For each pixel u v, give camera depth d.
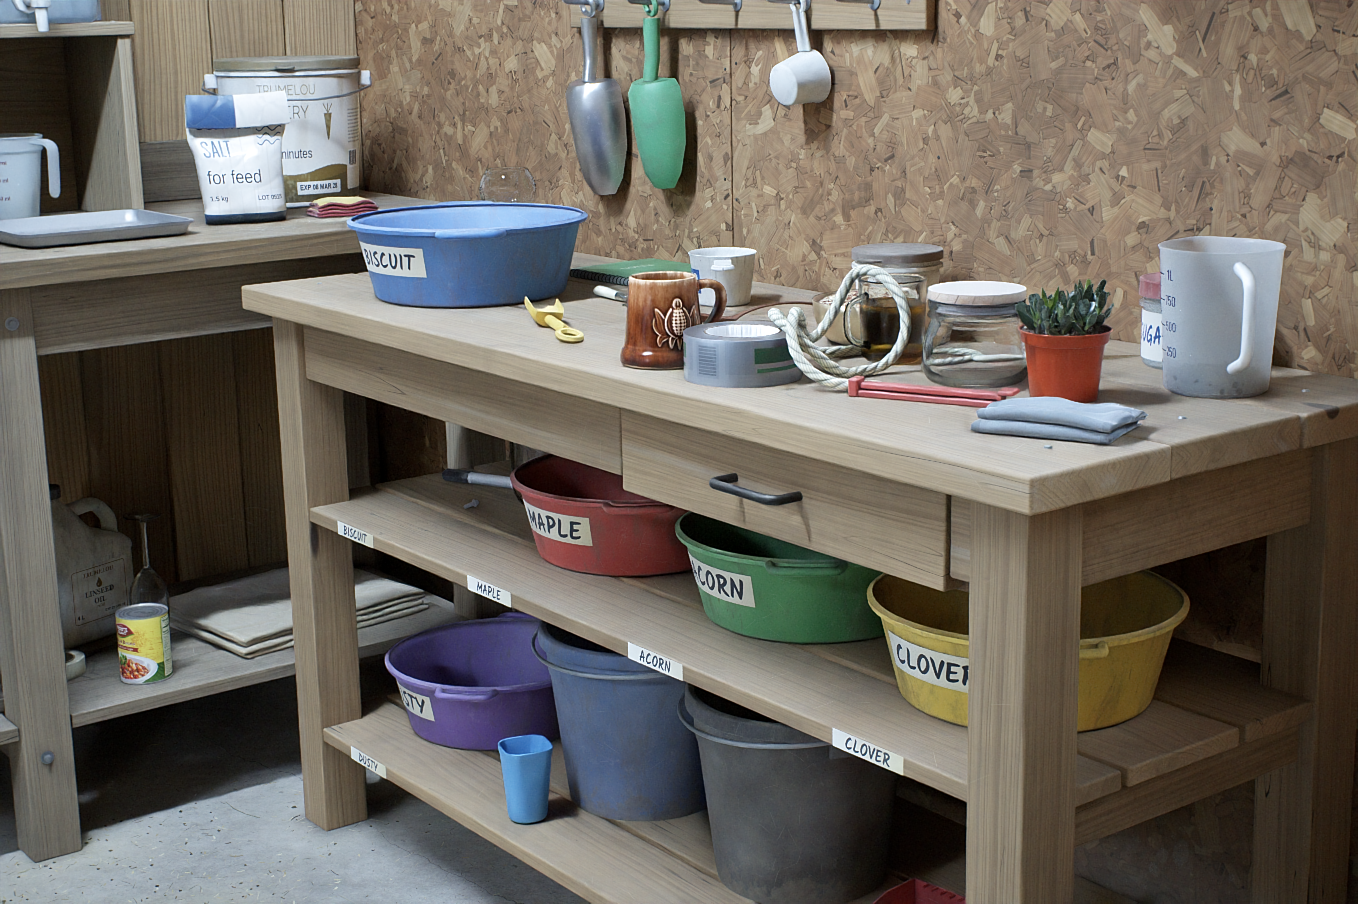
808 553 2.439
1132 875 2.373
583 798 2.586
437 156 3.405
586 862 2.440
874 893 2.342
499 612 3.261
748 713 2.470
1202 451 1.778
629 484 2.184
